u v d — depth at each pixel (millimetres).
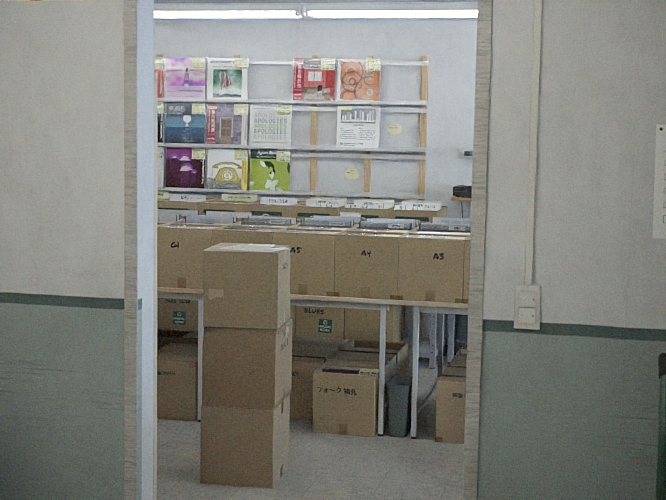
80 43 3487
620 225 3180
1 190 3594
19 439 3664
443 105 8635
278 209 8386
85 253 3551
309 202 8574
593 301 3217
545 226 3226
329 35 8779
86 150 3516
